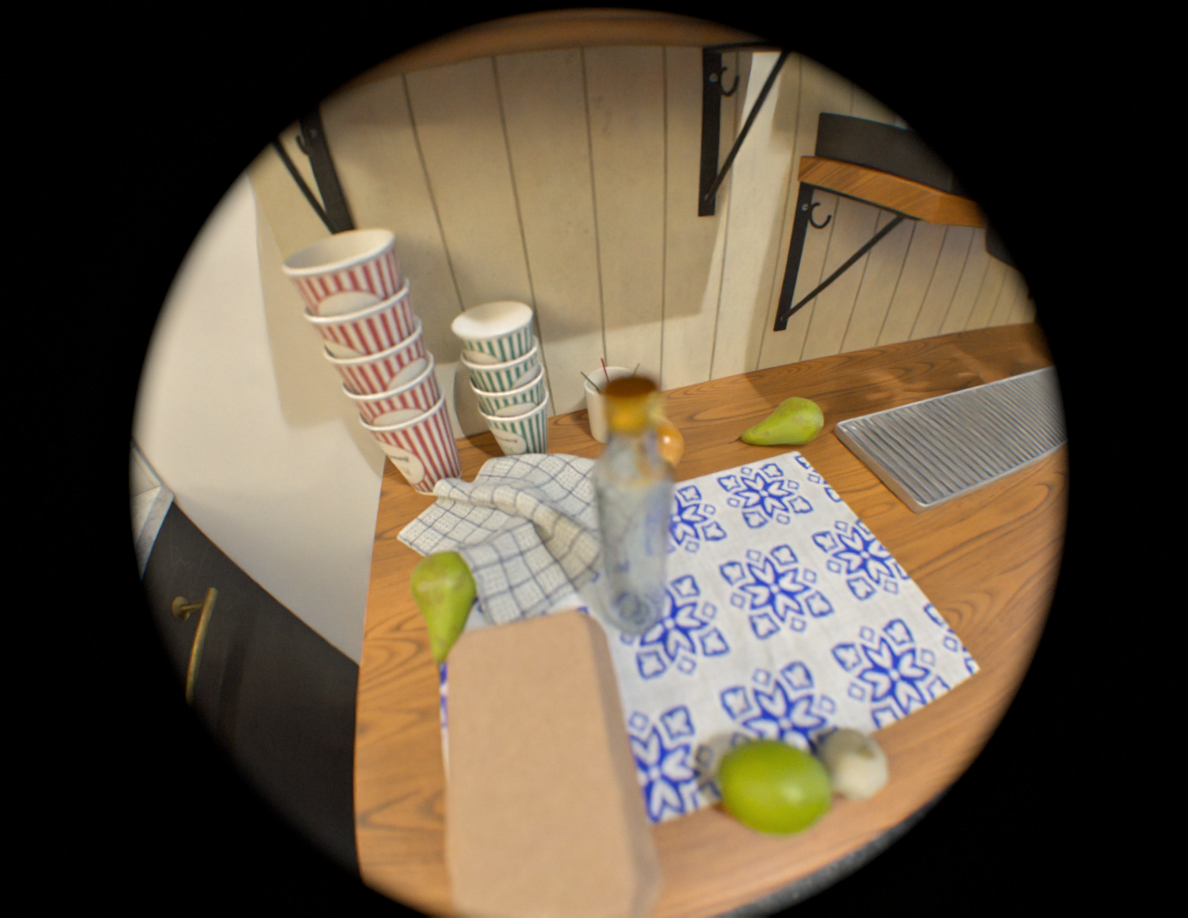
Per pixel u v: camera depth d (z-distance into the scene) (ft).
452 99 1.019
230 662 1.785
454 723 0.785
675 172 1.324
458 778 0.711
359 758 0.931
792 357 2.042
